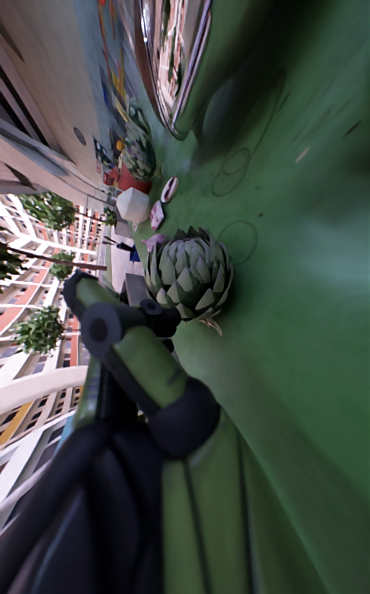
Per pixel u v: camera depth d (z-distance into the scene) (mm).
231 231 180
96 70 7227
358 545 95
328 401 92
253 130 157
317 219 102
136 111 450
